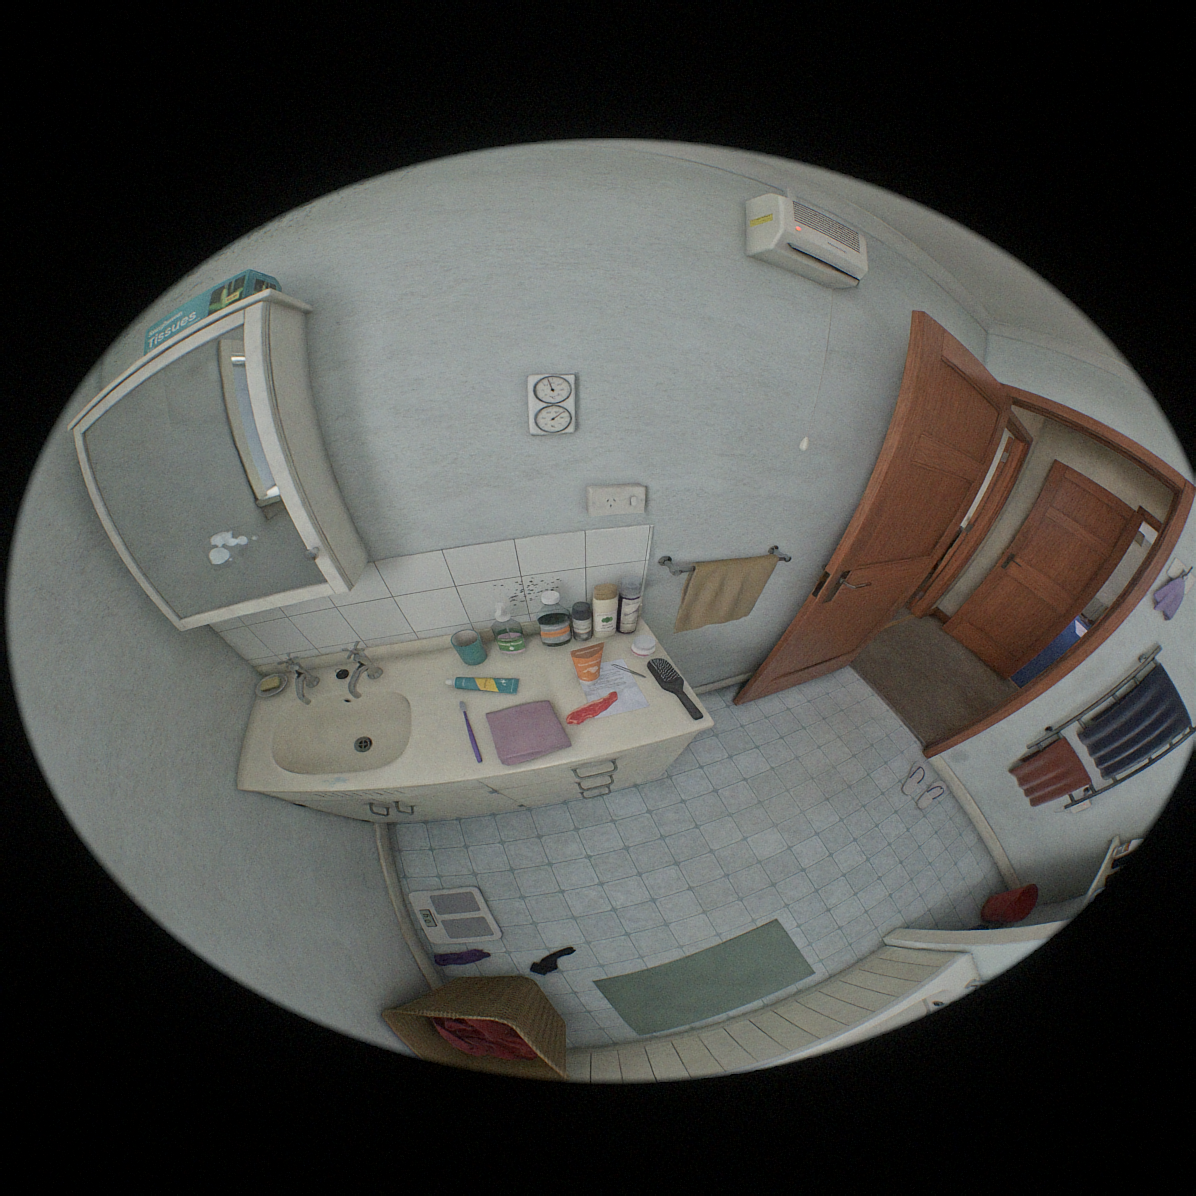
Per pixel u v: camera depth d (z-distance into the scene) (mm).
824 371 519
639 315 373
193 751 334
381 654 812
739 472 719
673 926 703
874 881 732
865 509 725
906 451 582
